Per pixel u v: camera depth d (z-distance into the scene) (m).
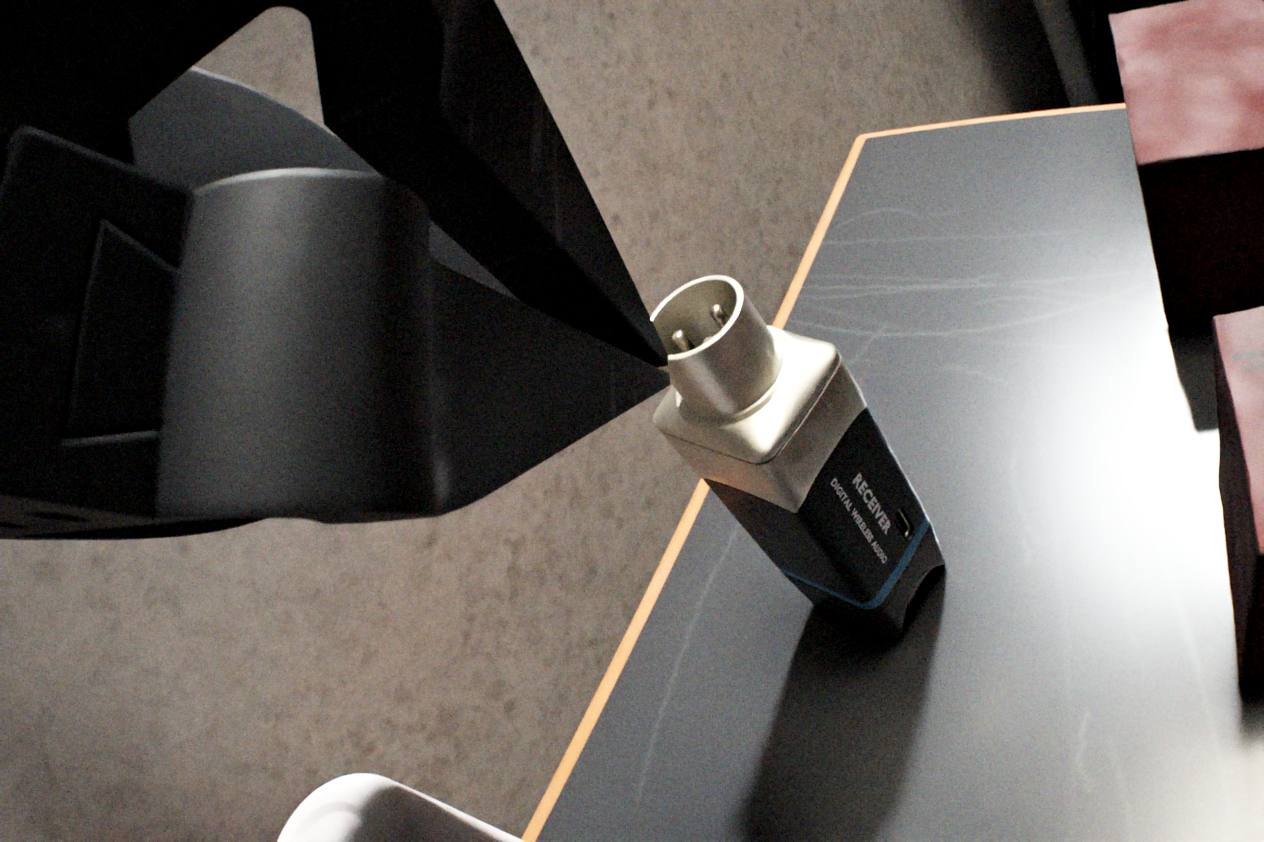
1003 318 0.228
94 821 0.174
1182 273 0.178
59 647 0.172
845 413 0.153
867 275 0.270
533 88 0.083
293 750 0.219
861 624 0.192
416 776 0.249
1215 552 0.154
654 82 0.324
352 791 0.104
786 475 0.147
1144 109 0.170
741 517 0.179
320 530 0.227
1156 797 0.133
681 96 0.336
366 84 0.062
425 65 0.061
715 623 0.221
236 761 0.206
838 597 0.183
